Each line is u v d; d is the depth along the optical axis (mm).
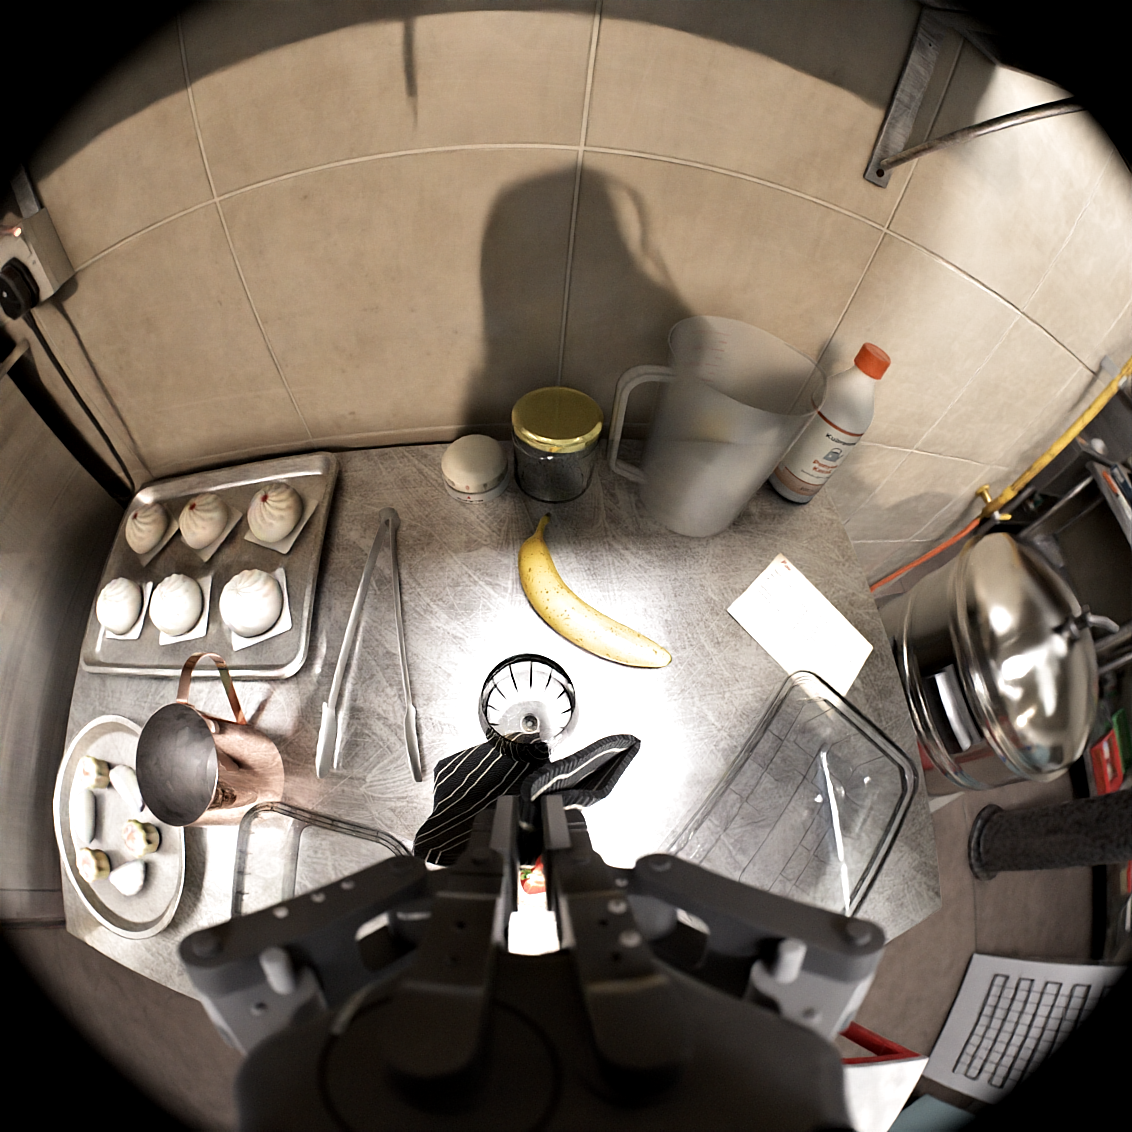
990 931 735
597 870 82
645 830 292
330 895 61
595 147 221
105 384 275
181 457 408
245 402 370
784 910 60
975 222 220
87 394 273
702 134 208
